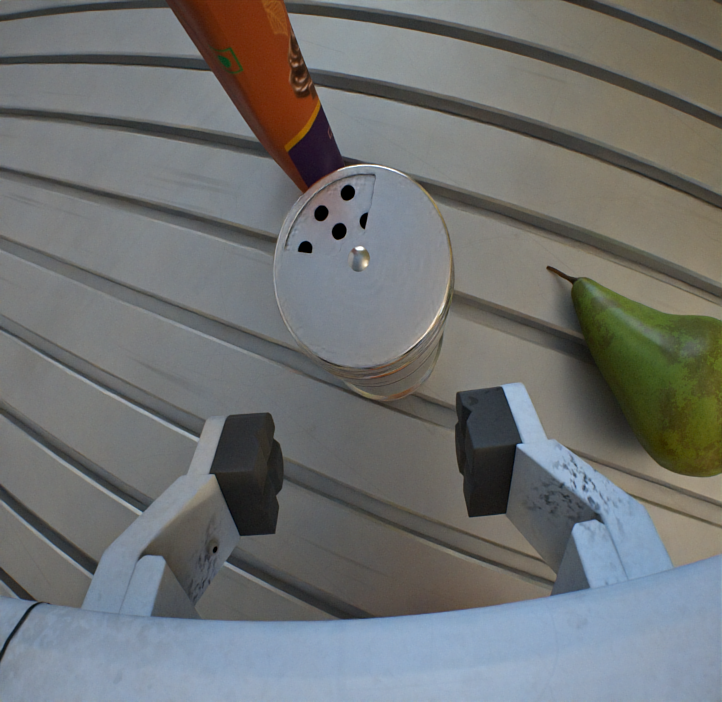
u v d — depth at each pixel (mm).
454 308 215
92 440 230
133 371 231
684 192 199
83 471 233
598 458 181
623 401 159
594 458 182
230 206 233
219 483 81
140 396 241
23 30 307
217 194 236
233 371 219
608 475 190
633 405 151
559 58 215
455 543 199
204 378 222
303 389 211
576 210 198
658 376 141
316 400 209
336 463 203
